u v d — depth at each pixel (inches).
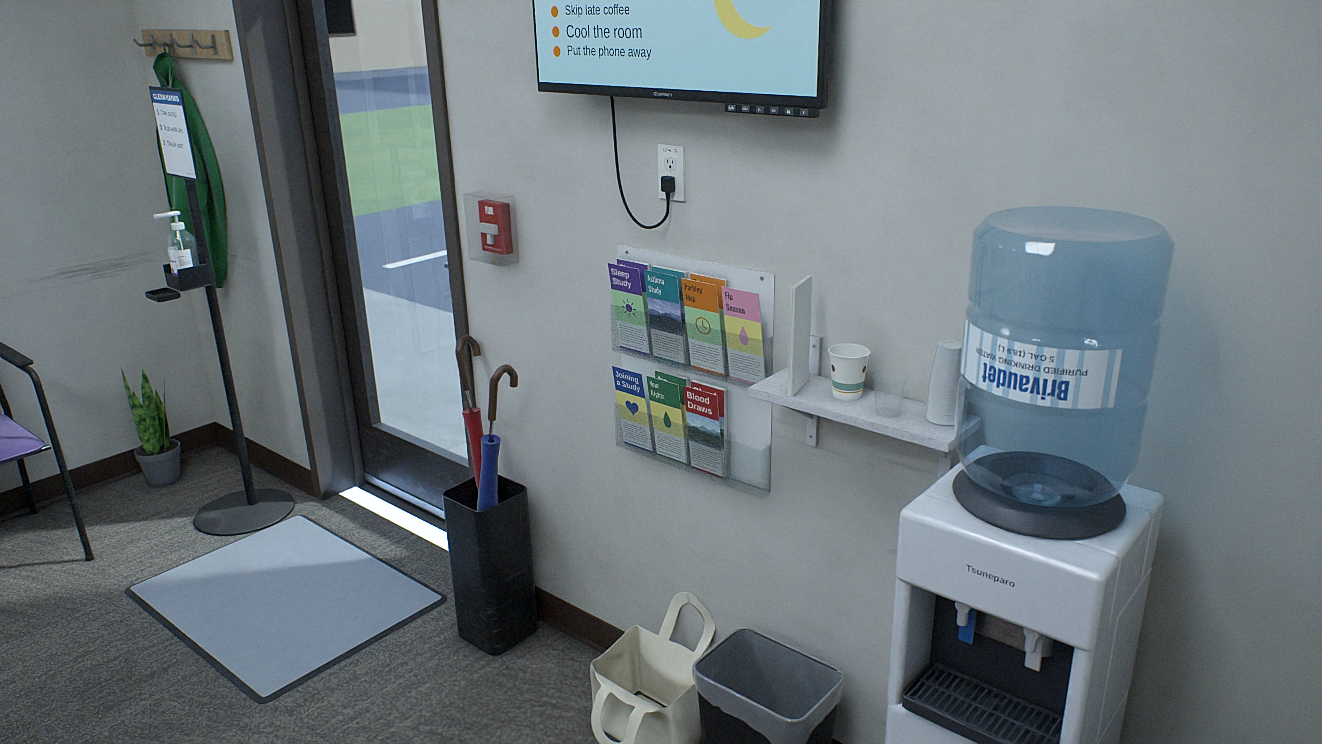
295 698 100.60
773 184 75.25
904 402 71.65
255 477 148.01
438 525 133.26
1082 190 60.55
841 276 73.66
